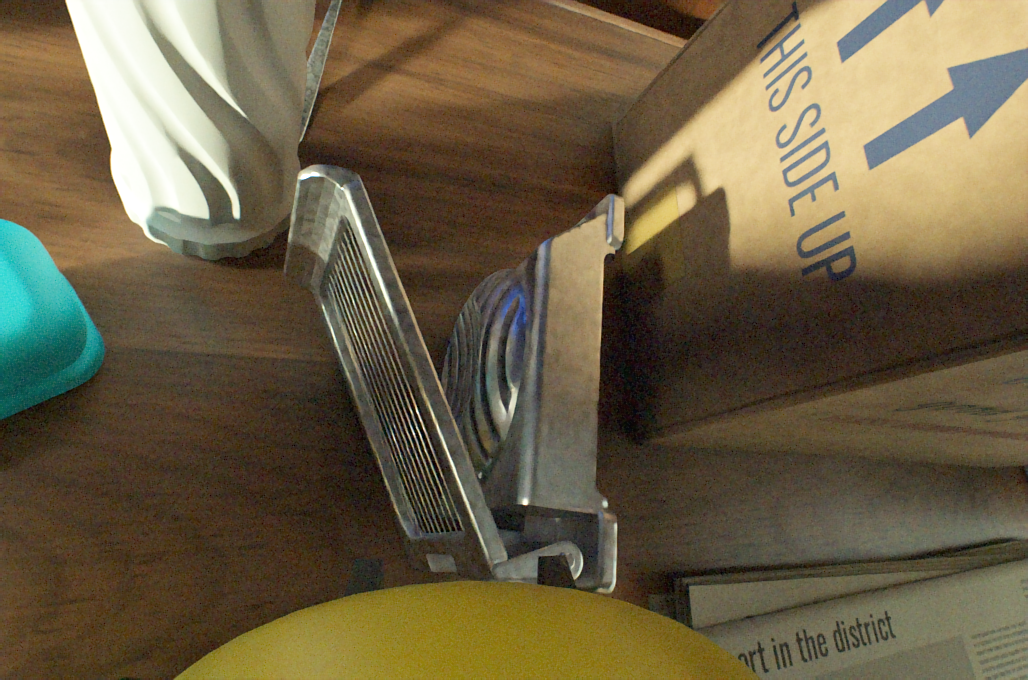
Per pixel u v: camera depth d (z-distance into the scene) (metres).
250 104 0.143
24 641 0.164
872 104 0.177
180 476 0.191
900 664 0.258
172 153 0.153
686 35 0.446
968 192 0.149
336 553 0.203
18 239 0.155
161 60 0.124
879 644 0.257
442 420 0.148
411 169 0.264
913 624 0.268
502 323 0.180
